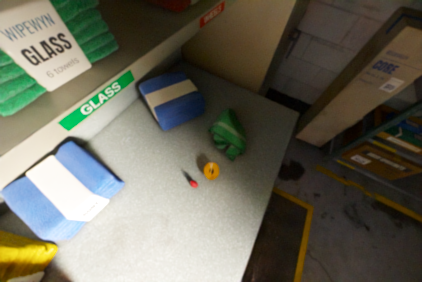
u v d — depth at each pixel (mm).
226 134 580
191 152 604
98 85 241
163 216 491
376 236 1365
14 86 192
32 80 204
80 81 241
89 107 239
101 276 411
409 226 1432
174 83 648
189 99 597
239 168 591
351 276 1210
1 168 181
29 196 399
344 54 1304
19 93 202
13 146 184
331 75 1463
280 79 1725
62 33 207
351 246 1310
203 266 441
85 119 242
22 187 409
